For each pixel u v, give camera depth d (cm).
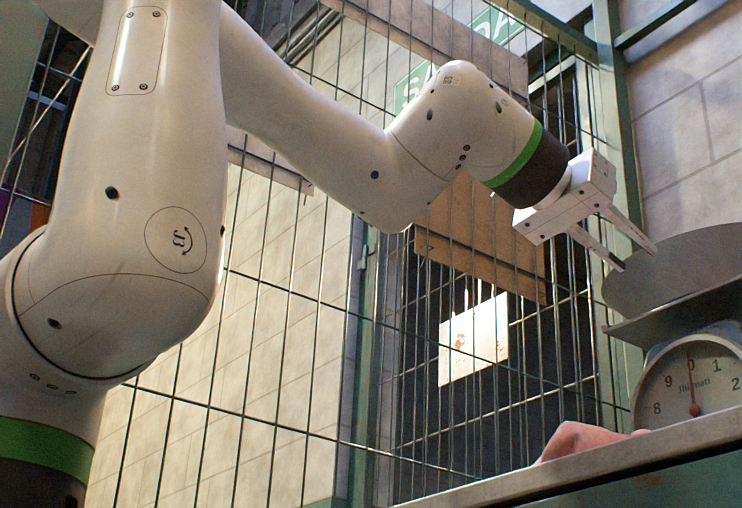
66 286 62.9
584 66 225.3
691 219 177.6
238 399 314.1
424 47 176.1
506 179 113.4
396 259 295.4
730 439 82.9
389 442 266.4
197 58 71.8
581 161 117.1
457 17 276.6
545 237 121.8
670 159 187.2
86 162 65.4
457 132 109.7
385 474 261.3
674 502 85.8
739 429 82.3
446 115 109.3
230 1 447.7
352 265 283.5
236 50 100.9
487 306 228.6
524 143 111.7
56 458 71.3
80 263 62.3
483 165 112.5
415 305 790.3
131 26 71.4
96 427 76.6
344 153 109.1
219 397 327.1
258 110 104.5
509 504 105.3
